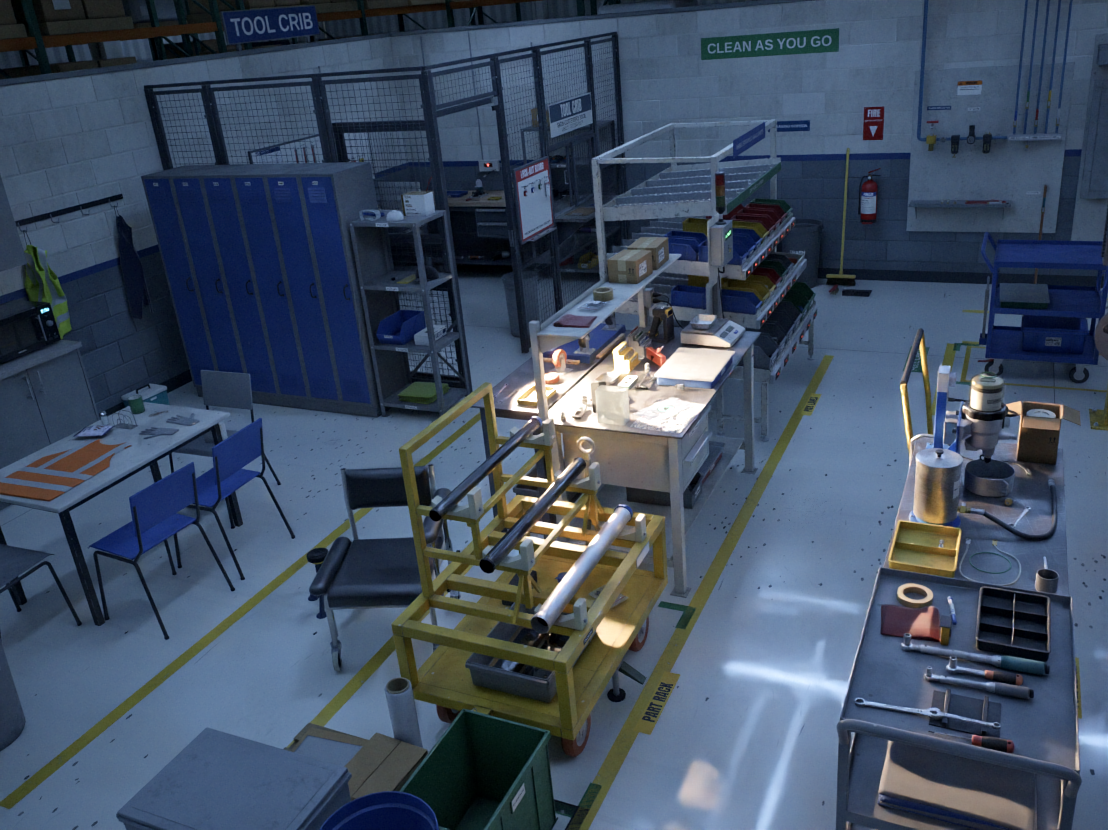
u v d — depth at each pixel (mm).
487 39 10138
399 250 7374
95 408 6887
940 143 8664
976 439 3860
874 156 8962
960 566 3437
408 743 3584
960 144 8598
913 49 8481
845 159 9082
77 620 5023
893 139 8836
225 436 5982
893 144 8853
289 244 6972
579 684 3806
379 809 2941
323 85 6996
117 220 7526
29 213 6916
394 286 6793
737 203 6093
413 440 3720
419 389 7270
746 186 6375
